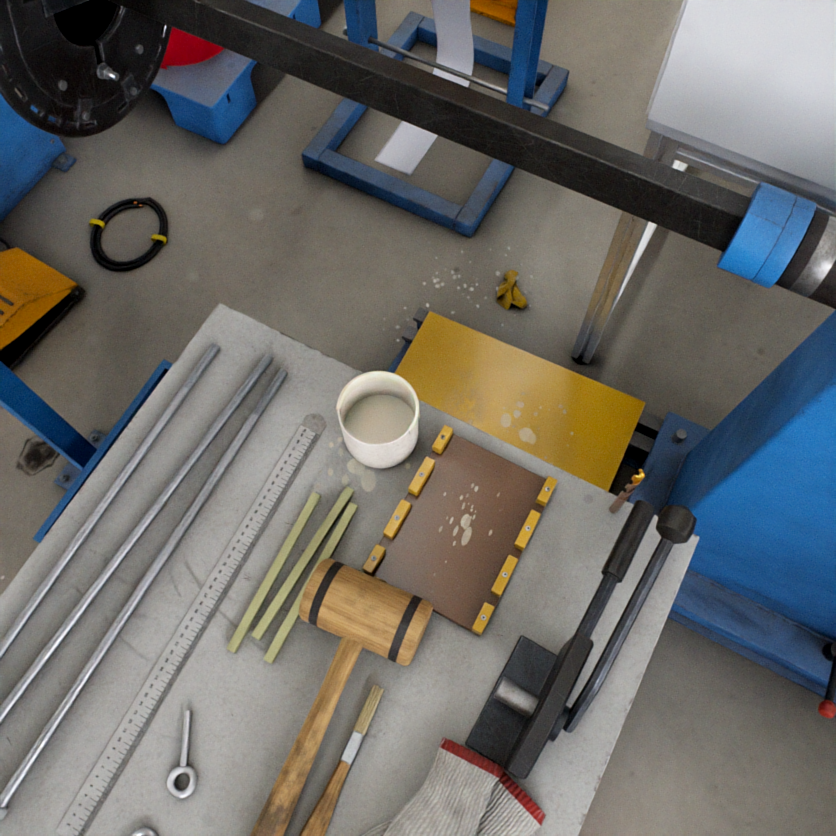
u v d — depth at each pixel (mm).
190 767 807
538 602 875
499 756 807
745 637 1506
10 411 1432
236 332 1019
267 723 828
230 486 935
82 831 789
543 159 928
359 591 814
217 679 847
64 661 856
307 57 988
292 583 879
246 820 792
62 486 1770
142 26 1234
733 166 1175
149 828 785
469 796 772
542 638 860
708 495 1272
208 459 949
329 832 787
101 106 1237
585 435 1702
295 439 957
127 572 895
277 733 824
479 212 2013
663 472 1642
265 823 757
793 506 1171
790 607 1467
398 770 808
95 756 817
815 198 1150
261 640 863
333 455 949
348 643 815
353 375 992
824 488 1092
